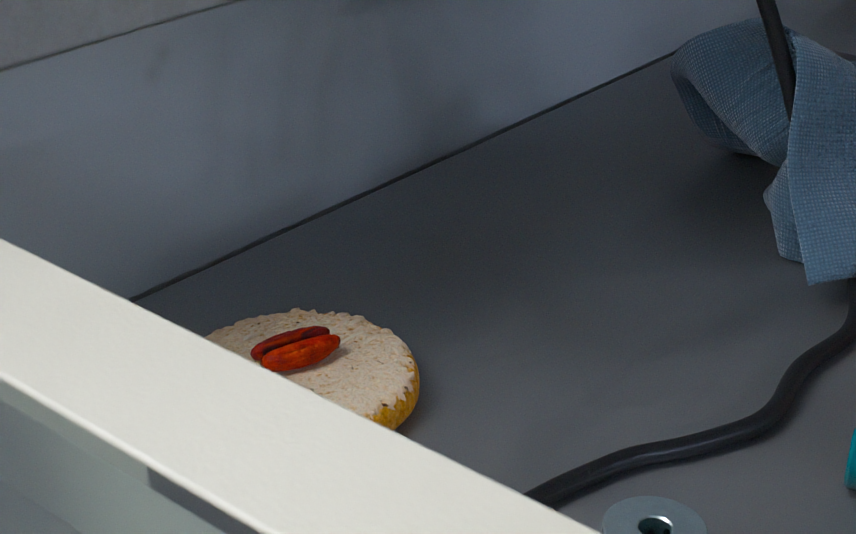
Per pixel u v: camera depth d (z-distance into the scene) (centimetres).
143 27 48.7
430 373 46.1
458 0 61.5
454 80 63.0
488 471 41.3
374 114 59.5
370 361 44.1
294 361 43.0
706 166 61.4
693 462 41.8
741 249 54.3
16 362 23.3
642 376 46.0
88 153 48.5
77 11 43.3
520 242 54.7
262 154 55.1
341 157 58.7
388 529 19.5
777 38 50.9
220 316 49.4
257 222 56.0
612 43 72.2
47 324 24.4
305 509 19.9
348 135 58.6
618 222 56.3
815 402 44.7
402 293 51.0
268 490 20.2
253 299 50.5
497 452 42.2
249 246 56.1
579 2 68.7
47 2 42.4
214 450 21.1
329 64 56.4
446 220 56.4
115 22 44.5
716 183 59.8
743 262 53.3
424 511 19.8
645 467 41.6
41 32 42.5
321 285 51.5
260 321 46.3
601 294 51.0
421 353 47.3
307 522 19.6
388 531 19.4
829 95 51.2
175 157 51.6
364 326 46.1
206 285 51.4
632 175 60.5
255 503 20.0
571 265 53.0
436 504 20.0
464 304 50.3
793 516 39.5
